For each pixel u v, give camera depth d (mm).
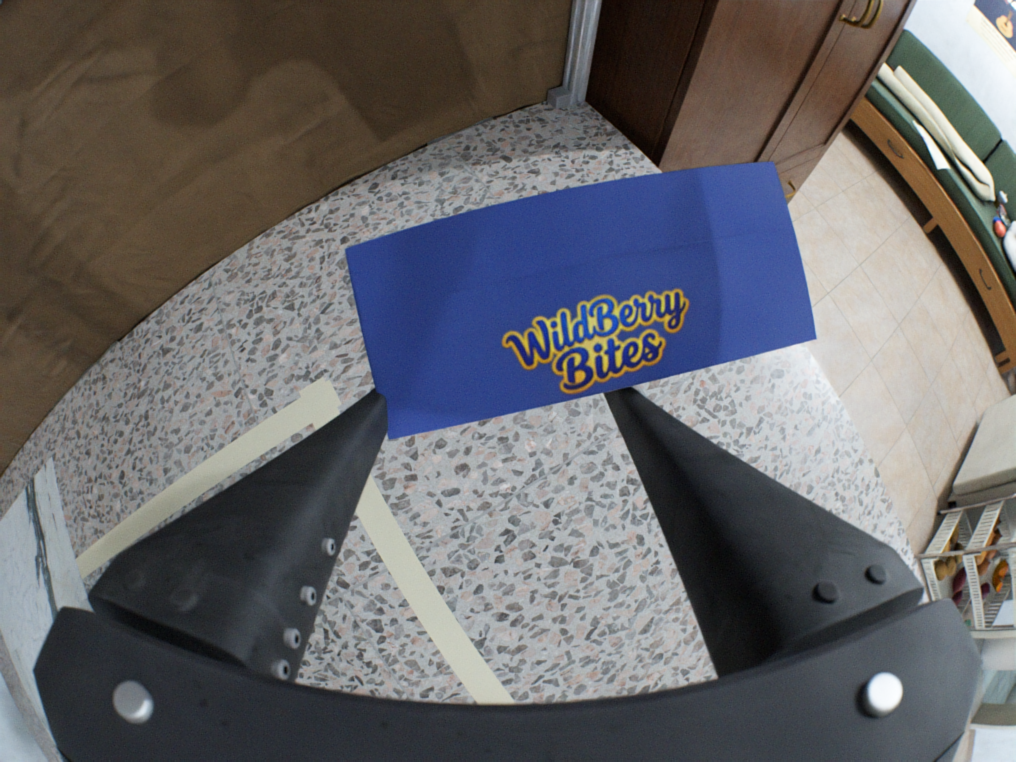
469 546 460
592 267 128
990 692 731
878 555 55
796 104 701
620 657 422
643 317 128
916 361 1351
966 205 1224
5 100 119
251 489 80
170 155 372
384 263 131
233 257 568
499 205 128
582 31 519
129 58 231
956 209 1295
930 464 1215
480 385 133
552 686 412
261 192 518
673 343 129
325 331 533
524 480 483
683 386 518
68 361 466
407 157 622
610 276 128
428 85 533
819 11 431
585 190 126
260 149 462
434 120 599
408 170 613
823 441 498
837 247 1499
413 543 460
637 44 537
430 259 130
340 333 532
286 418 498
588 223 127
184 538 62
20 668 289
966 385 1325
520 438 497
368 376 516
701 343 128
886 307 1422
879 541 59
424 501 474
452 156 622
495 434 498
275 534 69
